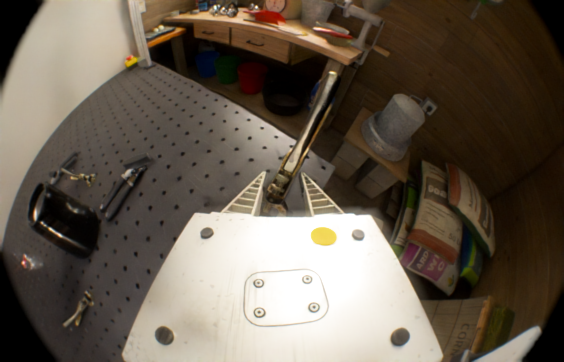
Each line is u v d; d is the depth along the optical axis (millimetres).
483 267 600
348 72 1053
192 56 1486
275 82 1338
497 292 329
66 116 345
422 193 859
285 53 728
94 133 353
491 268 515
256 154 425
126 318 160
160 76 551
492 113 546
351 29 858
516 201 505
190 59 1493
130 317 166
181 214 317
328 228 72
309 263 55
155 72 567
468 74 547
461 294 655
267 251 60
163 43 1014
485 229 521
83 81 361
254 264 54
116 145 355
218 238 64
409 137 891
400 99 774
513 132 449
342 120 1493
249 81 1234
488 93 500
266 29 651
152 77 544
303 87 1469
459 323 300
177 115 449
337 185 1301
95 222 227
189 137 416
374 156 965
